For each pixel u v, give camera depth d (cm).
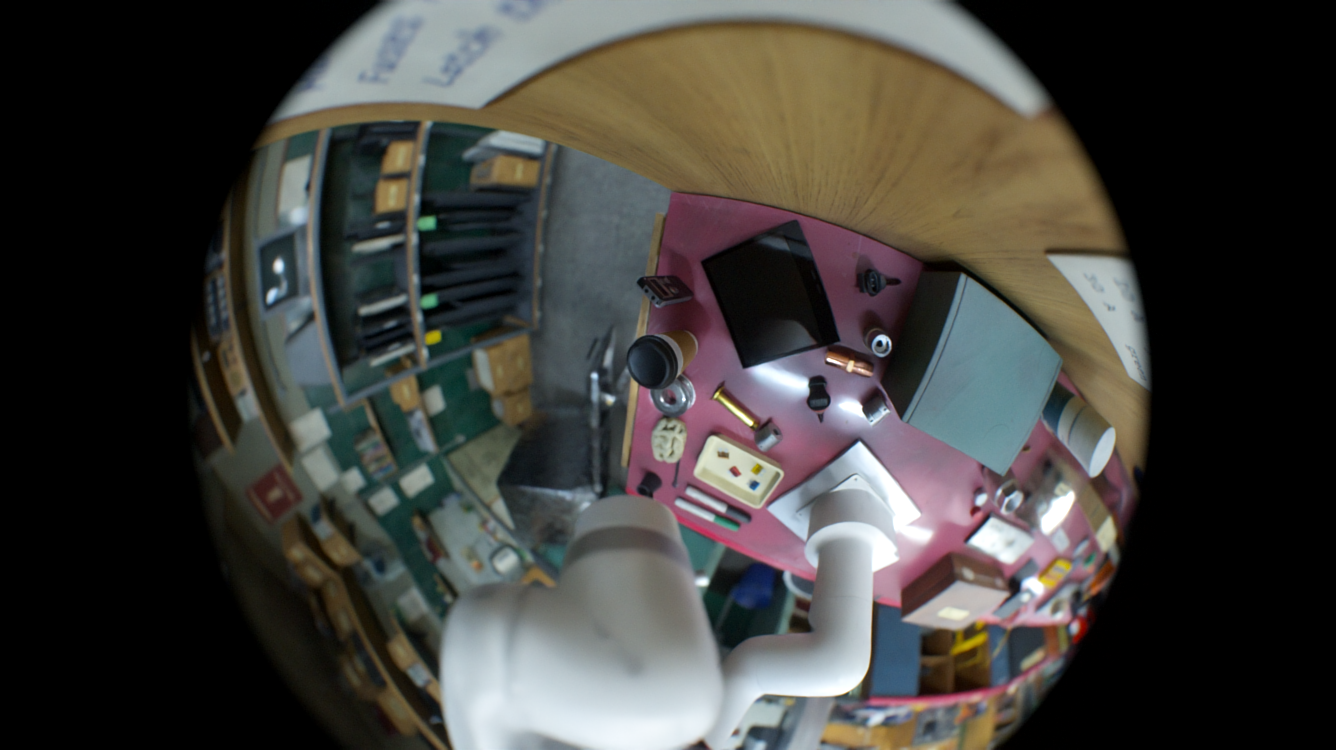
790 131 9.0
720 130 11.1
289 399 52.2
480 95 5.4
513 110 8.4
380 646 57.5
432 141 79.9
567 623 7.3
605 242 132.8
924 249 16.7
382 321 80.9
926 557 30.7
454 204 96.5
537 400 216.9
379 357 89.4
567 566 11.5
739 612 174.8
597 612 8.0
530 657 5.7
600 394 141.1
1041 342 8.6
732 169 18.0
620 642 6.8
